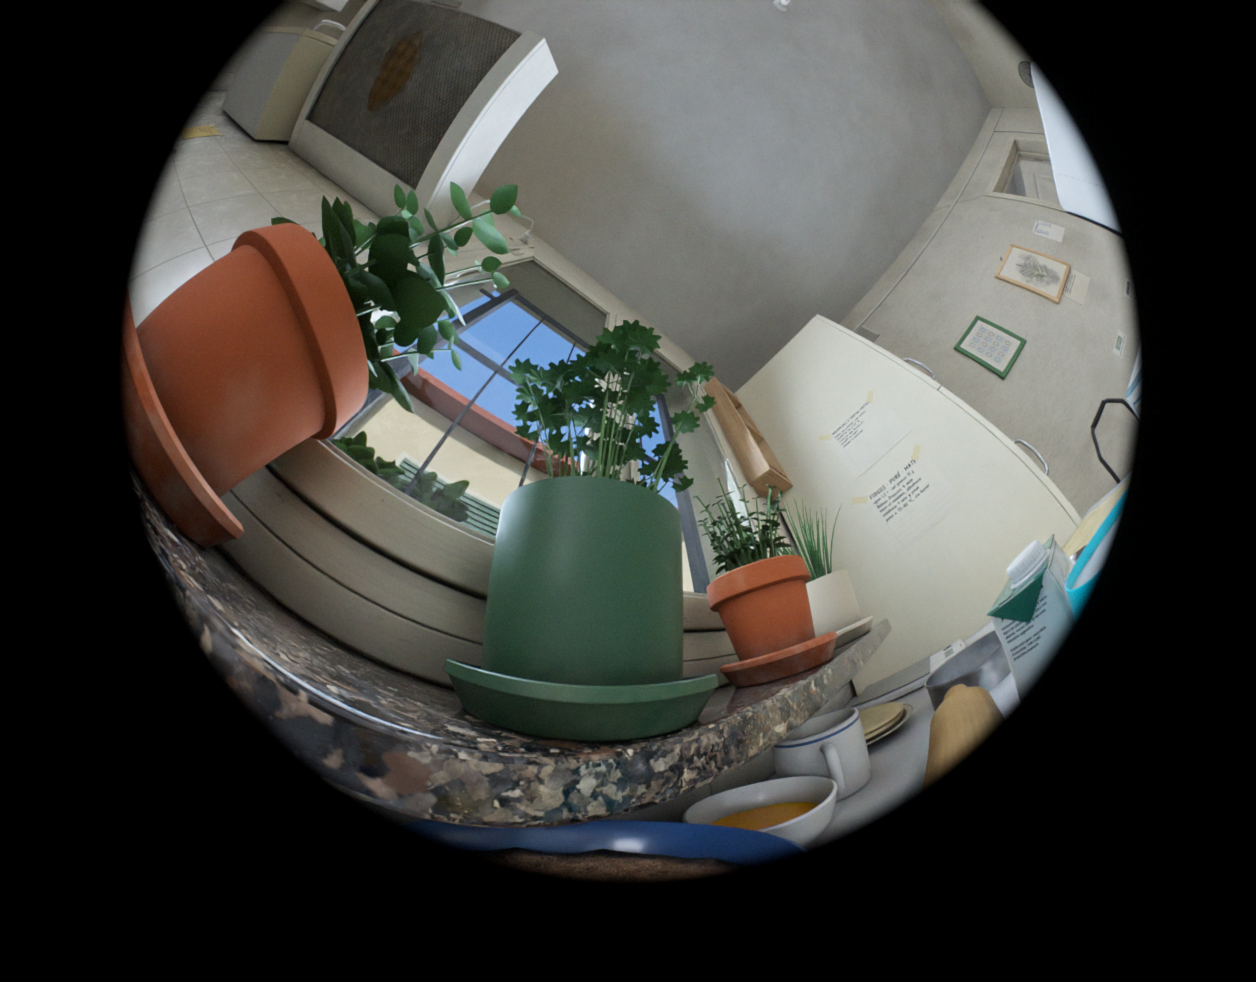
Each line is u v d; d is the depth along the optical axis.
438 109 0.286
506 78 0.270
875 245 1.193
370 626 0.072
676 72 0.798
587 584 0.085
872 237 1.170
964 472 0.298
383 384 0.163
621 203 1.129
